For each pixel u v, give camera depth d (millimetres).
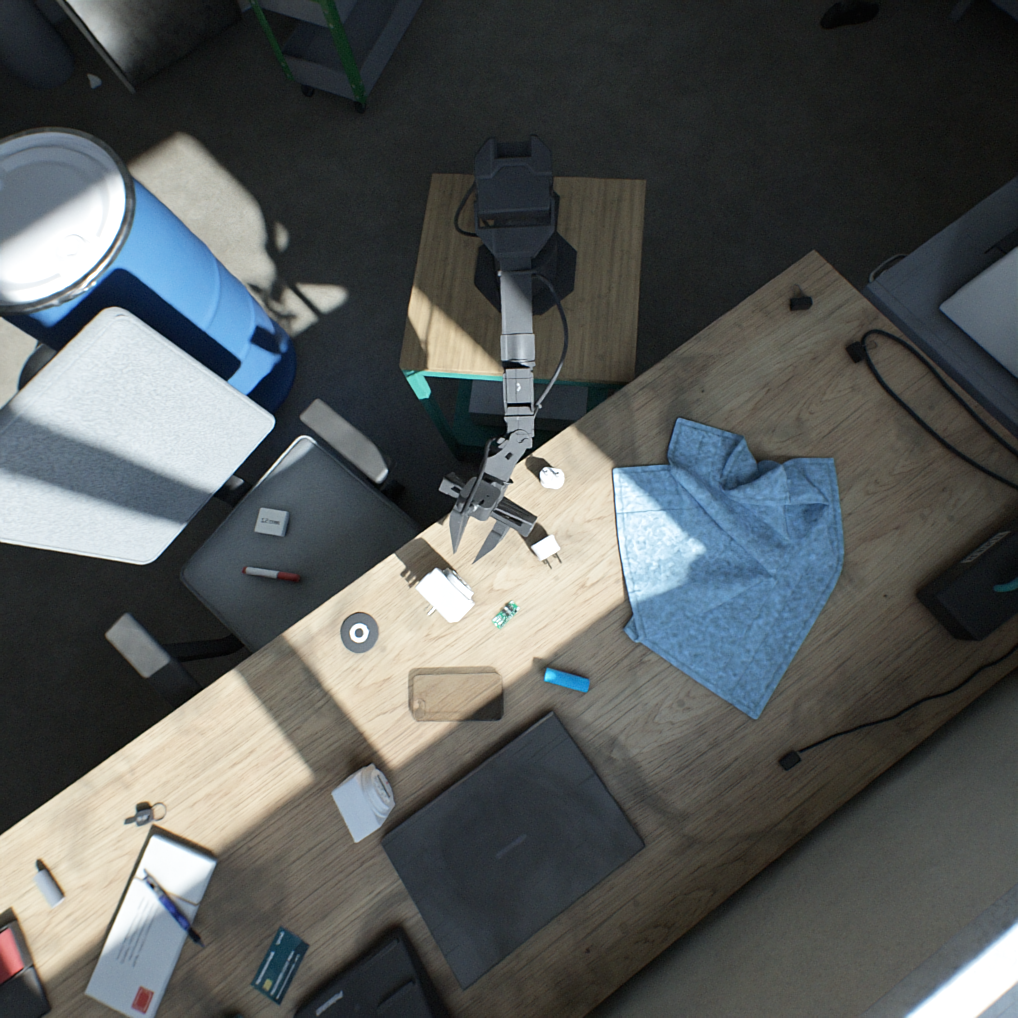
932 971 483
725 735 789
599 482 891
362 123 2035
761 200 1813
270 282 1910
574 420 1433
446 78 2049
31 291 1072
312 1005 740
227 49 2177
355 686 851
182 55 2129
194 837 821
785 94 1899
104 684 1635
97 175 1126
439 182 1119
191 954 786
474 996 743
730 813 765
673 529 859
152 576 1700
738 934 703
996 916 488
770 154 1850
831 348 908
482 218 662
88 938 803
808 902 674
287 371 1782
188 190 2035
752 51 1952
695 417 902
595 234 1058
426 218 1101
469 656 846
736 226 1799
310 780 825
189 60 2181
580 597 852
